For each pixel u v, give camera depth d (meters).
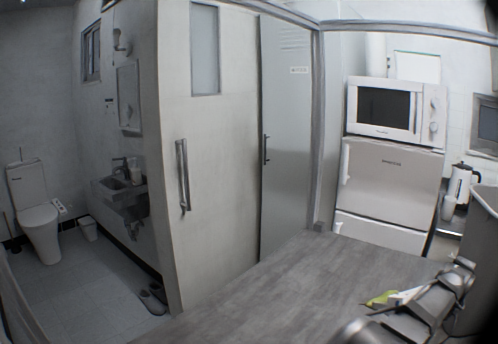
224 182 1.502
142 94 1.219
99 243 2.447
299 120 1.395
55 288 1.719
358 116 1.148
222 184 1.493
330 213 1.384
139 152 1.678
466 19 0.943
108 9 1.658
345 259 0.901
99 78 1.953
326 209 1.397
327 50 1.191
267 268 0.895
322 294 0.741
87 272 1.987
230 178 1.532
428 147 0.982
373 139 1.143
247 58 1.460
